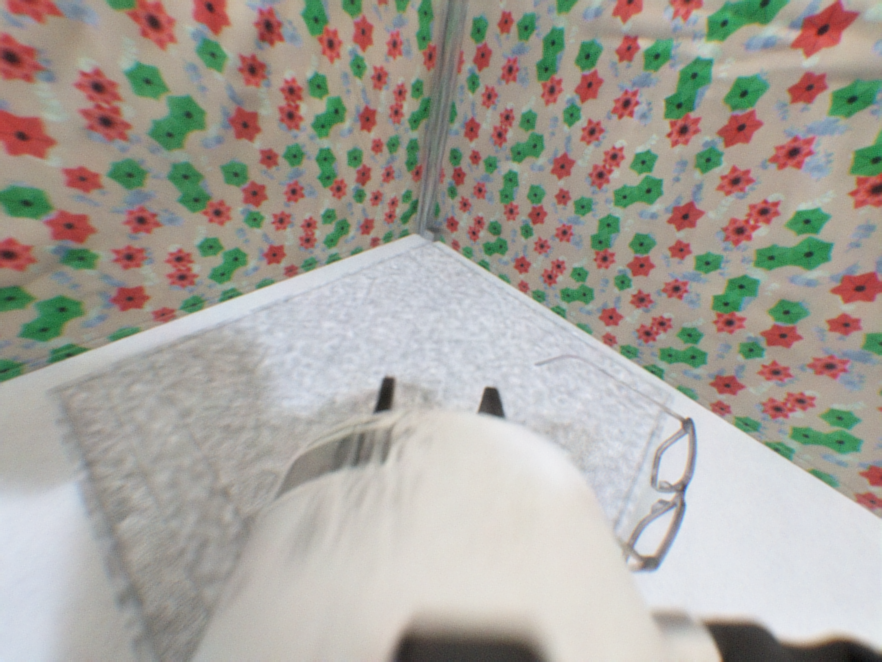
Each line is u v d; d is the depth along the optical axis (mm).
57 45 178
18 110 180
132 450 220
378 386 291
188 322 312
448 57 350
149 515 196
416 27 324
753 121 236
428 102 388
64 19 175
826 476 300
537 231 390
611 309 370
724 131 248
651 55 257
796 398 290
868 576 247
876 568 252
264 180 300
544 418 297
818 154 222
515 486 54
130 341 286
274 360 292
